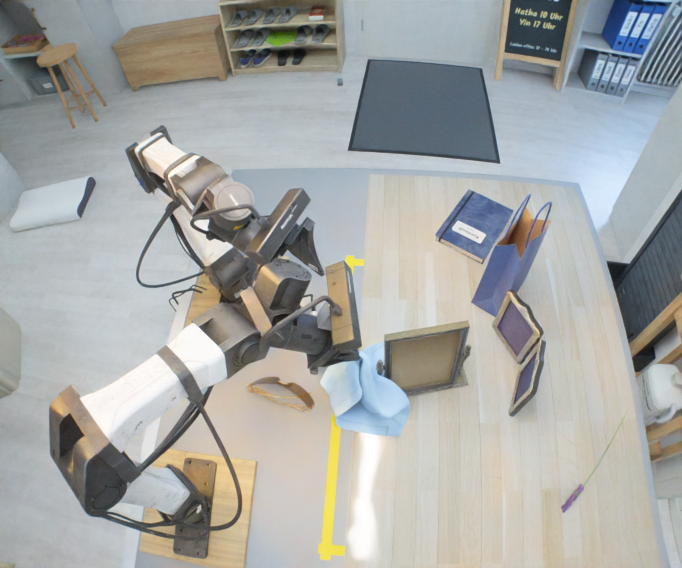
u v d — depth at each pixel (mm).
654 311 1418
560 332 923
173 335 968
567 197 1147
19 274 2079
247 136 2549
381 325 955
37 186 2504
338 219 1127
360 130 2510
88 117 2925
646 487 720
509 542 698
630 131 2533
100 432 375
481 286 911
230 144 2517
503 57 2669
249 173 1244
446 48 2891
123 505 1430
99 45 2658
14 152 2794
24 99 3066
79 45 2633
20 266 2111
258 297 544
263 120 2633
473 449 801
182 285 1966
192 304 993
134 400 417
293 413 859
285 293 546
